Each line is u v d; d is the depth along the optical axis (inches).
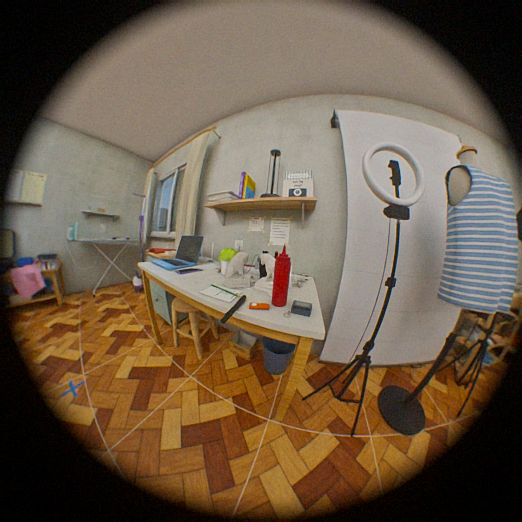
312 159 29.73
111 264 44.91
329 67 14.65
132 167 50.92
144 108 22.84
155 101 22.05
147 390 12.17
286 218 33.40
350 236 23.82
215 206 34.08
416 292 17.85
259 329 13.10
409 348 17.30
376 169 20.22
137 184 58.28
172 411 10.47
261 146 34.69
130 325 28.19
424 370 13.38
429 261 16.46
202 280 20.66
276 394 19.10
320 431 9.75
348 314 24.24
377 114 17.21
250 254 37.77
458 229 6.67
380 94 16.78
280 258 14.05
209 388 18.41
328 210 29.55
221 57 13.26
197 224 45.46
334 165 27.82
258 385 21.39
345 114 20.66
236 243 38.90
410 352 17.00
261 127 34.22
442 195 13.56
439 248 15.11
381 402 11.40
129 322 29.25
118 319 27.73
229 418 12.50
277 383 22.20
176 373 19.53
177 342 27.99
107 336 18.79
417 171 9.35
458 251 6.78
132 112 21.74
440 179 13.15
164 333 31.71
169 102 25.03
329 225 29.72
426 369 13.26
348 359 23.80
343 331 24.61
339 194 28.19
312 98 26.72
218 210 36.30
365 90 17.96
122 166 44.23
